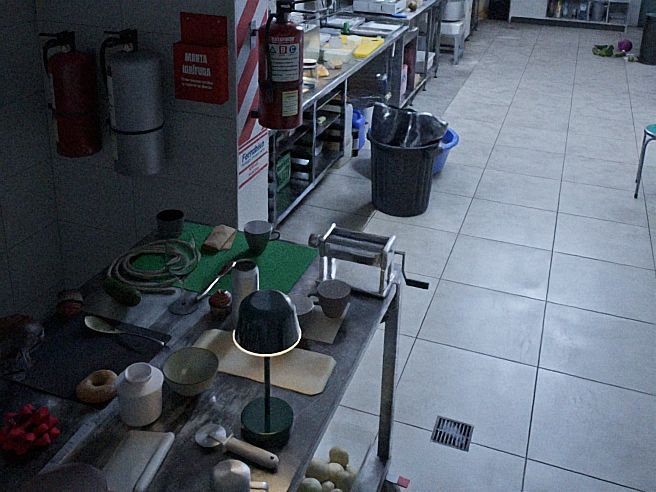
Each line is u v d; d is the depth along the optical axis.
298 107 2.463
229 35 2.351
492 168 4.948
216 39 2.366
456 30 7.622
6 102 2.539
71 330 1.701
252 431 1.362
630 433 2.576
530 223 4.157
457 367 2.906
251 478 1.297
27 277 2.761
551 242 3.942
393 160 4.071
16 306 2.725
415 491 2.310
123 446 1.359
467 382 2.820
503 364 2.931
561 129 5.773
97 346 1.646
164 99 2.521
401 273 2.014
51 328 1.707
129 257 2.009
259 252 2.076
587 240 3.973
